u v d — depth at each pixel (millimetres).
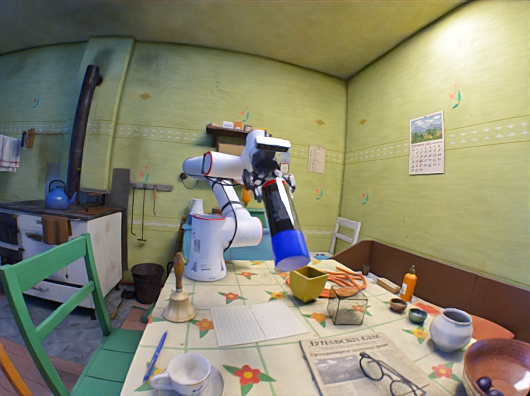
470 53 842
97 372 437
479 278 784
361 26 1360
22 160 1480
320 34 1560
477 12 686
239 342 377
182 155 1892
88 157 1611
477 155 899
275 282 697
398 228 1484
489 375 183
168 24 1510
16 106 1406
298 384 275
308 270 642
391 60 1559
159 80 1795
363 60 1816
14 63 1324
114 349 560
